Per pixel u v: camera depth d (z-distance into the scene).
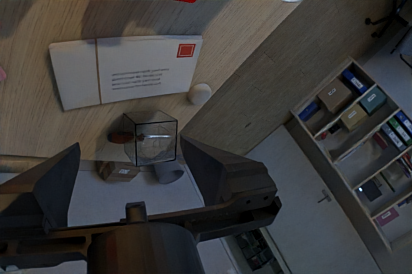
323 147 2.354
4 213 0.092
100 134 0.414
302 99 2.396
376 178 1.930
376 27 1.851
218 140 2.292
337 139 2.356
